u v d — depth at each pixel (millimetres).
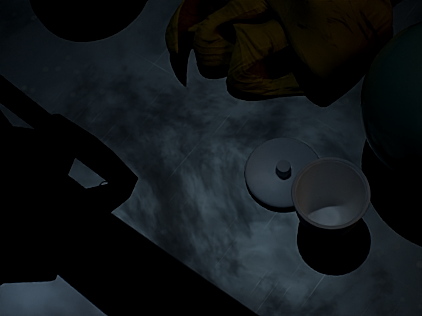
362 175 505
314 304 521
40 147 259
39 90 612
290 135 576
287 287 527
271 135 578
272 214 551
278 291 527
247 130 581
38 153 256
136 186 569
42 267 240
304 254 536
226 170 568
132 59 617
